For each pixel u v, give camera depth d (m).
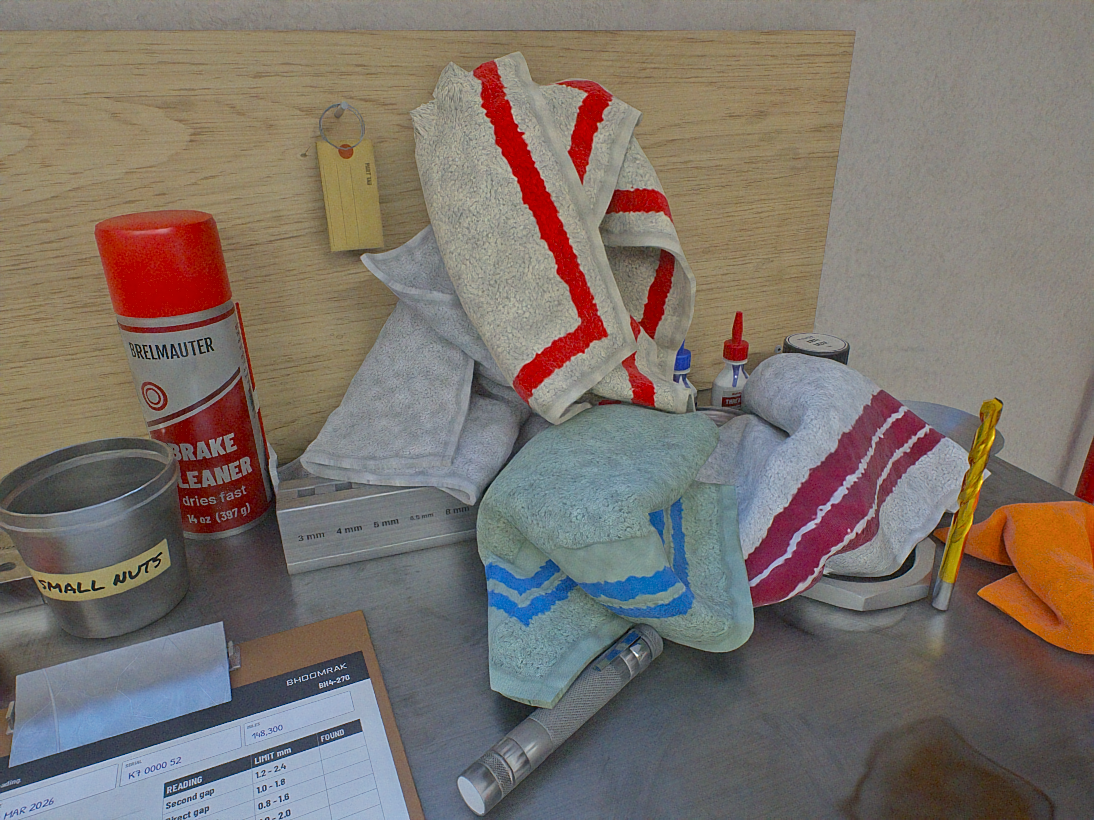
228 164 0.470
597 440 0.424
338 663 0.365
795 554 0.392
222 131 0.461
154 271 0.399
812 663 0.363
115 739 0.325
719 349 0.666
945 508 0.463
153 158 0.454
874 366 0.774
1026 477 0.523
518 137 0.443
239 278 0.499
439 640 0.383
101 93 0.432
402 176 0.510
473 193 0.443
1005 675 0.354
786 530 0.403
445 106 0.450
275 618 0.401
